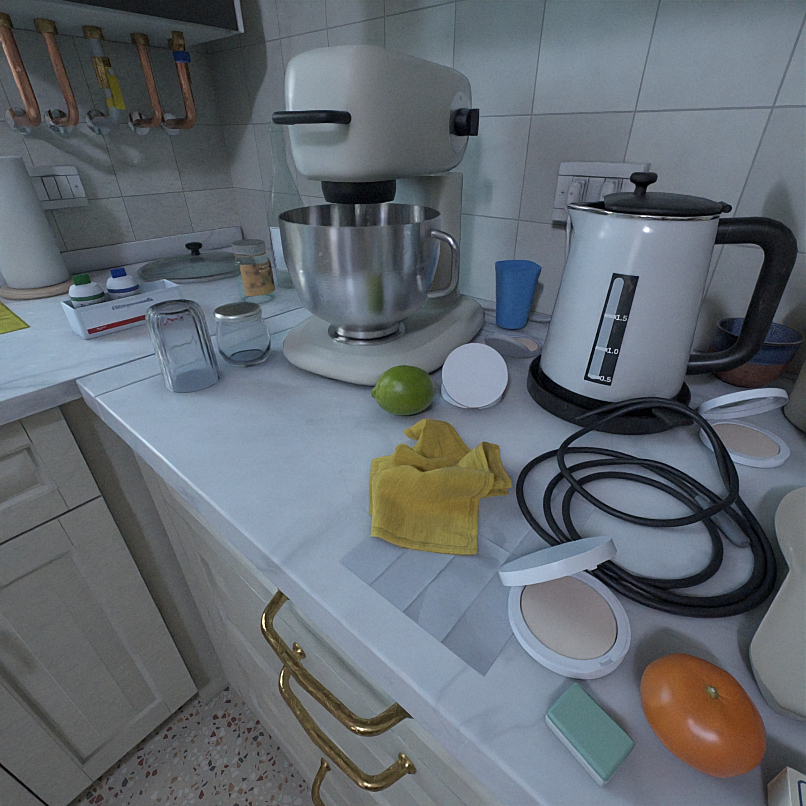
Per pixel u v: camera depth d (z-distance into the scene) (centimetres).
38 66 87.0
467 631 27.9
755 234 40.1
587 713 22.9
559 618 27.9
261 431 47.0
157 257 113.2
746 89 50.6
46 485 61.6
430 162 54.3
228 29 87.8
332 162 45.6
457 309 69.5
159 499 67.6
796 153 50.0
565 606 28.6
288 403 51.9
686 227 38.2
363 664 29.0
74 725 77.6
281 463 42.4
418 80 47.4
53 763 76.4
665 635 27.7
